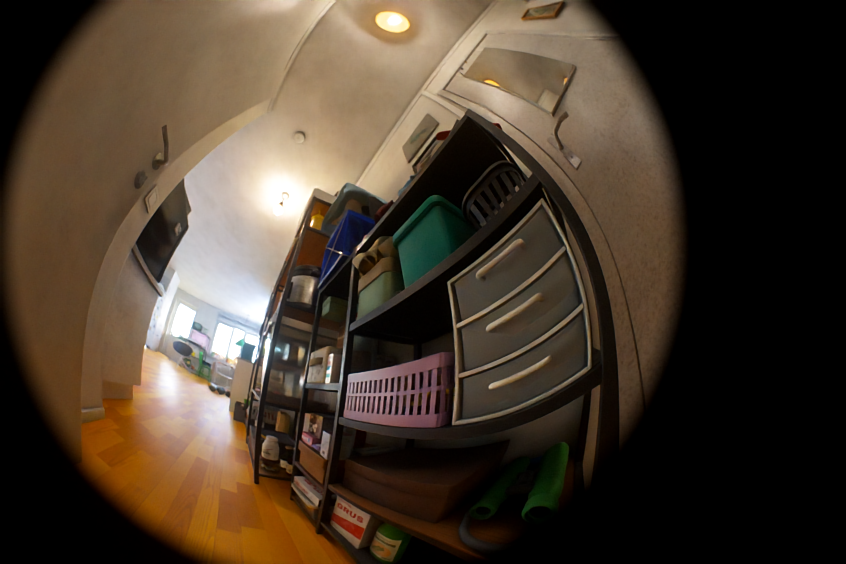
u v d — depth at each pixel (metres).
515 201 0.179
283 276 1.673
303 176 2.065
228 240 2.975
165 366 2.180
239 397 1.920
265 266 3.372
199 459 0.215
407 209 0.525
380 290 0.443
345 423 0.308
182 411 0.747
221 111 0.595
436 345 0.510
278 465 0.477
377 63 1.134
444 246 0.321
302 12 0.465
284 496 0.190
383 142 1.704
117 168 0.183
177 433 0.333
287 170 2.022
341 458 0.283
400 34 0.848
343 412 0.352
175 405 0.767
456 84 0.780
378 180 1.531
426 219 0.385
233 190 2.250
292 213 2.456
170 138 0.375
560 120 0.140
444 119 0.856
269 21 0.359
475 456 0.106
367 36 0.922
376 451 0.327
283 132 1.703
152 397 0.542
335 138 1.728
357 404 0.319
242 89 0.643
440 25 0.624
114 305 0.352
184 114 0.379
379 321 0.461
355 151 1.809
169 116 0.311
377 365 0.587
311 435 0.429
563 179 0.208
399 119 1.508
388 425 0.220
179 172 0.696
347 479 0.191
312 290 1.067
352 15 0.731
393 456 0.249
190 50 0.174
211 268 3.737
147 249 0.676
